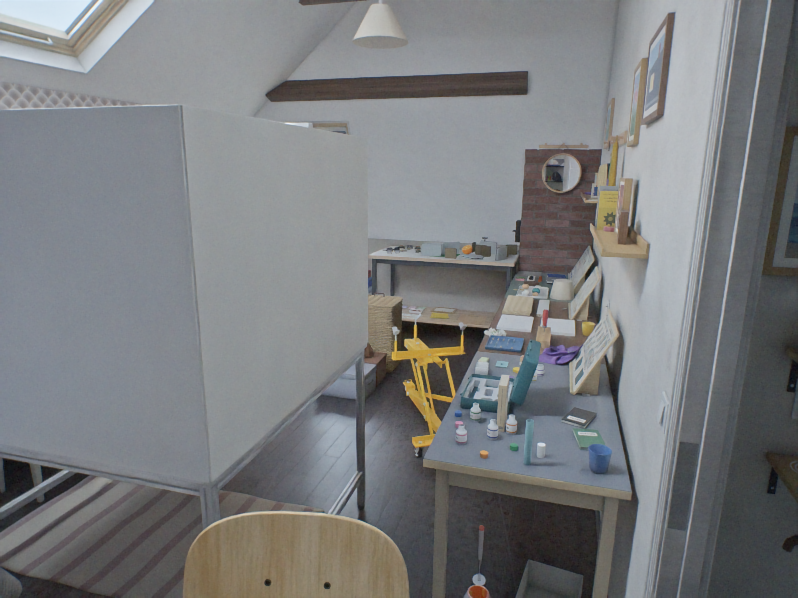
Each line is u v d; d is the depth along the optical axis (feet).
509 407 7.038
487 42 14.503
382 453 10.828
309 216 6.090
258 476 9.967
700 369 3.794
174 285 4.255
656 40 6.125
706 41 4.015
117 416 4.724
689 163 4.269
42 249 4.535
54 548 7.987
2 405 5.088
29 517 8.687
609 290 9.978
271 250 5.317
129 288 4.380
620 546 6.217
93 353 4.638
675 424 3.947
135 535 8.298
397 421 12.220
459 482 5.881
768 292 4.821
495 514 8.935
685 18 4.867
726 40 3.356
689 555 4.061
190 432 4.542
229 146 4.510
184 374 4.423
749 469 5.201
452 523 8.695
